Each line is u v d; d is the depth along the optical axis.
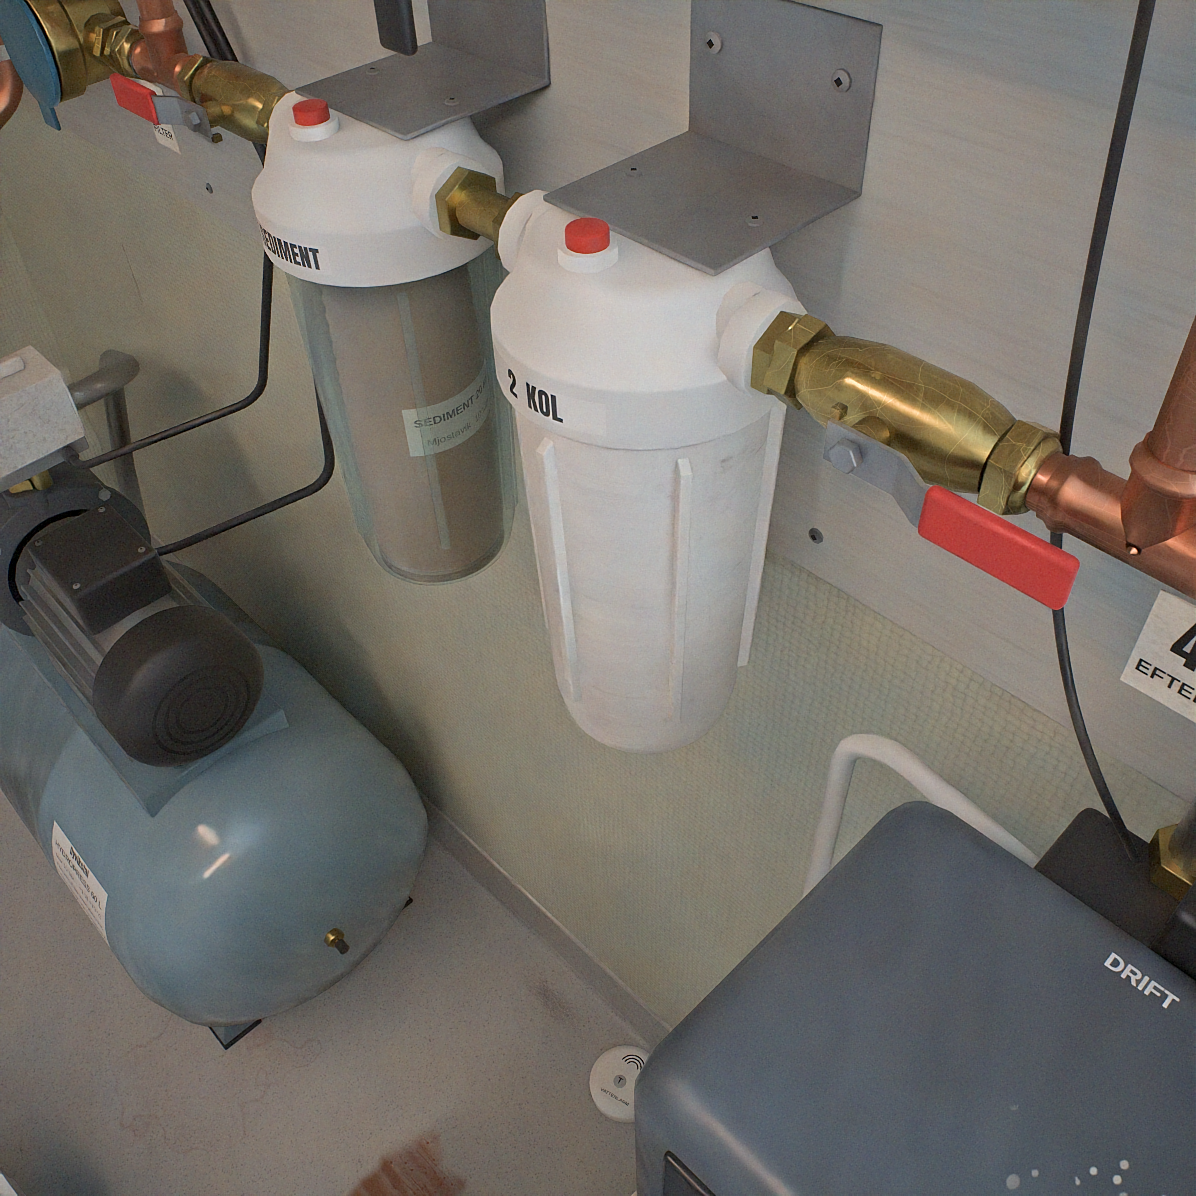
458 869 1.564
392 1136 1.305
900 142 0.445
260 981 1.172
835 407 0.390
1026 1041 0.385
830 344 0.413
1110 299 0.414
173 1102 1.340
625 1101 1.293
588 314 0.434
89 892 1.166
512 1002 1.421
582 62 0.552
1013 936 0.413
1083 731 0.437
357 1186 1.265
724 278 0.434
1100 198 0.332
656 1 0.497
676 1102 0.379
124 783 1.154
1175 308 0.397
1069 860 0.469
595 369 0.440
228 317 1.138
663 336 0.432
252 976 1.159
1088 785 0.580
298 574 1.425
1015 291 0.442
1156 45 0.354
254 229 0.941
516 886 1.427
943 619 0.573
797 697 0.739
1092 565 0.485
